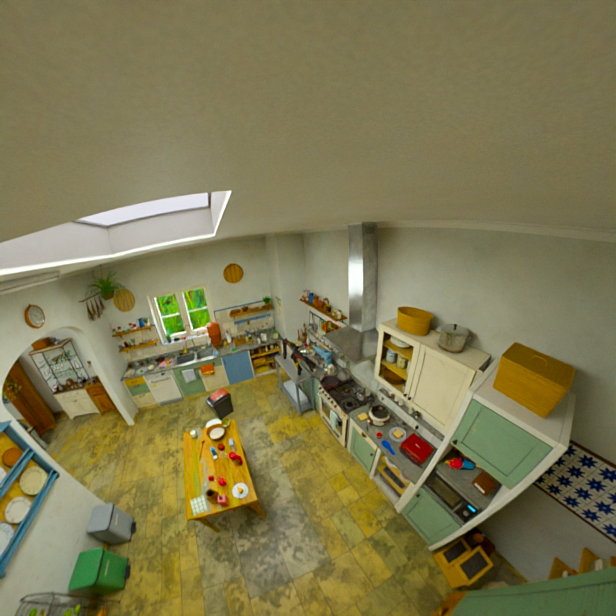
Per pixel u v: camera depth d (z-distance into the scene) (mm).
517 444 674
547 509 696
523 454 636
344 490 2127
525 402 721
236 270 4137
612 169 106
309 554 1410
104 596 745
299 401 3334
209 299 4195
